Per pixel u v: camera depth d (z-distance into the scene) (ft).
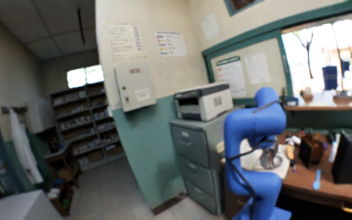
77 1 3.339
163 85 3.929
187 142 3.296
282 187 1.446
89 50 8.365
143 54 3.551
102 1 2.712
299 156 1.677
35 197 1.207
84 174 6.945
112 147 8.876
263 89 1.065
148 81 3.376
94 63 8.735
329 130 1.741
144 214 3.700
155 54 3.776
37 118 4.170
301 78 21.298
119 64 3.170
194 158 3.217
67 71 7.537
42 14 2.714
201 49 4.733
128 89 3.070
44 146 4.815
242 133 0.971
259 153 2.324
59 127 6.859
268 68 2.833
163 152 3.885
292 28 2.035
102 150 8.995
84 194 4.823
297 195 1.188
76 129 7.908
